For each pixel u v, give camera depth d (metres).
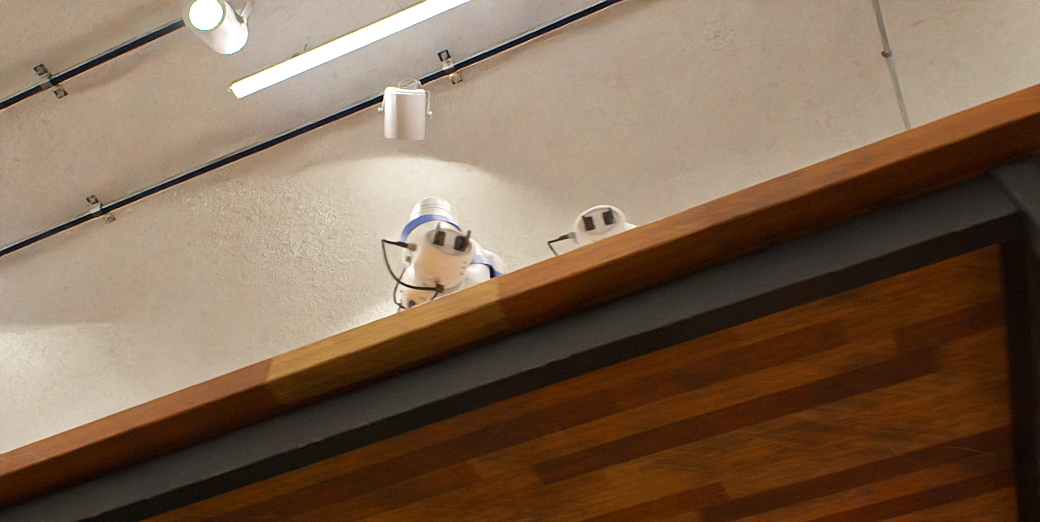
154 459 0.905
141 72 3.031
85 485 0.919
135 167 3.256
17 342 3.665
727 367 0.873
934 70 2.995
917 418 0.938
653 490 0.998
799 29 2.970
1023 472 0.969
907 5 2.915
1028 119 0.705
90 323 3.618
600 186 3.233
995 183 0.722
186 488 0.854
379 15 2.944
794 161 3.129
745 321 0.751
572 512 1.017
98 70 3.014
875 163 0.732
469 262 1.066
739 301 0.736
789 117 3.082
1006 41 2.940
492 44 2.999
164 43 2.967
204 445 0.888
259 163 3.262
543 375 0.781
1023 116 0.704
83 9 2.841
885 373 0.890
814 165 0.763
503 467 0.957
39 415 3.806
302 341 3.543
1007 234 0.704
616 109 3.104
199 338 3.590
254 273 3.474
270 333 3.549
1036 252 0.689
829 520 1.052
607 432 0.928
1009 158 0.728
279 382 0.851
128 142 3.196
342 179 3.271
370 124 3.155
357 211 3.333
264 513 0.984
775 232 0.765
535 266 0.816
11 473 0.916
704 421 0.925
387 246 3.380
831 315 0.833
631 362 0.861
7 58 2.946
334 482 0.956
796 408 0.918
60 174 3.268
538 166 3.213
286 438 0.842
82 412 3.766
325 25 2.955
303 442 0.827
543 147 3.180
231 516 0.984
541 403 0.893
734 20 2.951
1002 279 0.808
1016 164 0.721
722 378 0.883
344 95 3.097
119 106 3.109
